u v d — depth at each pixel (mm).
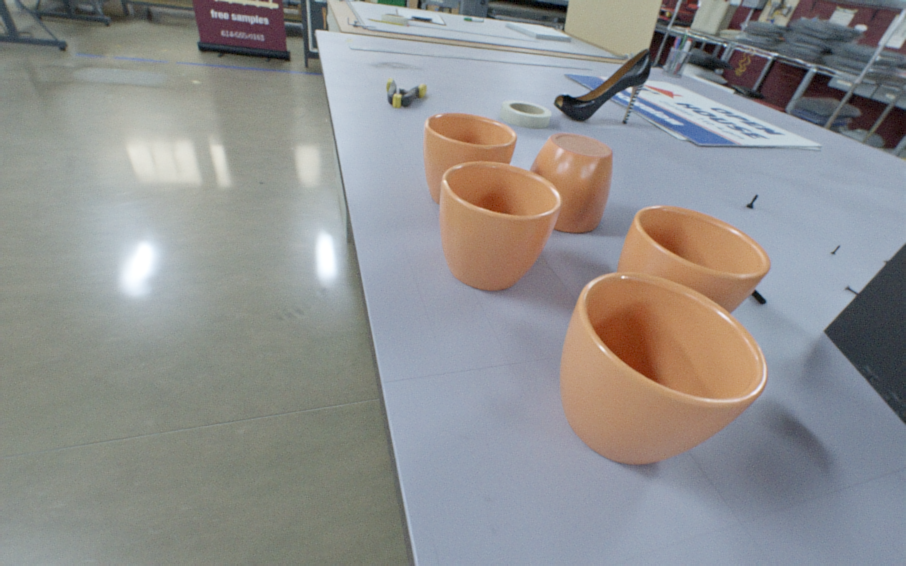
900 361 381
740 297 355
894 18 4341
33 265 1598
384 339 362
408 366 342
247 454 1155
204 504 1043
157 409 1219
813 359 424
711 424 238
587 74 1495
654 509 278
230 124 2932
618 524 267
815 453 333
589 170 516
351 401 1333
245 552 977
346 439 1231
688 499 287
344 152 658
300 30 5907
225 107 3173
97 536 960
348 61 1131
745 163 923
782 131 1192
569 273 483
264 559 971
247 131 2880
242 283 1687
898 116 4362
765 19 5359
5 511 972
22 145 2292
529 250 392
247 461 1140
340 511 1075
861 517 295
